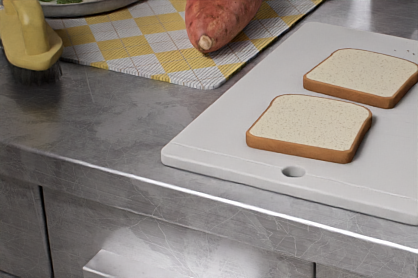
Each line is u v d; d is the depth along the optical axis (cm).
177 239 95.0
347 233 84.1
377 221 85.5
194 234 93.9
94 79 106.2
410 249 82.5
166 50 112.0
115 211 96.4
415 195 86.9
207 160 90.3
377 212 85.7
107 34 115.5
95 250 100.0
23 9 101.2
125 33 115.9
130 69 107.6
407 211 84.7
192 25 108.3
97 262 97.8
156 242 96.2
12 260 106.0
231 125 96.0
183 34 116.0
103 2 119.1
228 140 93.5
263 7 124.0
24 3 101.8
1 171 96.3
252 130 92.8
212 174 90.0
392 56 108.1
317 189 87.0
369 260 84.5
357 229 84.3
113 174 90.7
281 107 96.9
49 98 102.2
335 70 104.5
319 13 124.2
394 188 87.7
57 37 105.7
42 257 103.7
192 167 90.4
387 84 102.2
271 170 89.3
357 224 85.0
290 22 120.2
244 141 93.5
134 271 96.9
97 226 98.3
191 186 88.8
